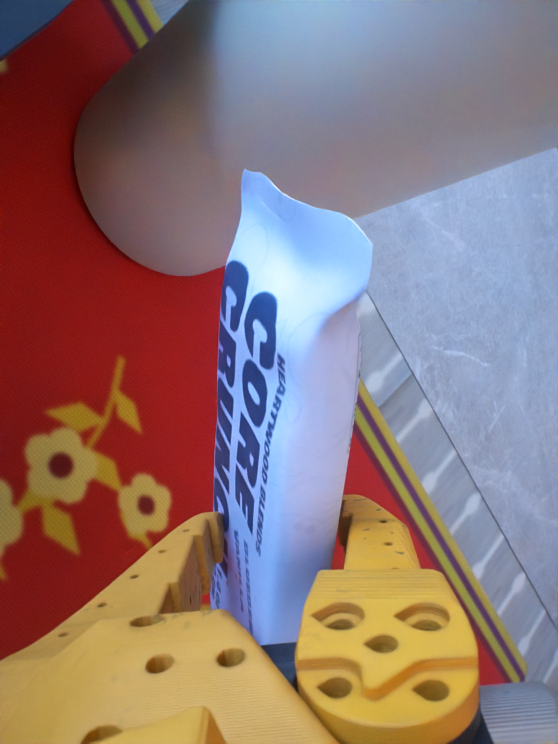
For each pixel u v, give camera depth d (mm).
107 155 232
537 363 457
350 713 64
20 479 239
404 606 77
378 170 170
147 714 65
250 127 177
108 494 259
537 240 466
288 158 177
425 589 82
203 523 142
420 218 388
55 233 252
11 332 240
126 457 265
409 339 375
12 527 237
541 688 79
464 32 128
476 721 67
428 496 378
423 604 78
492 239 432
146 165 216
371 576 89
